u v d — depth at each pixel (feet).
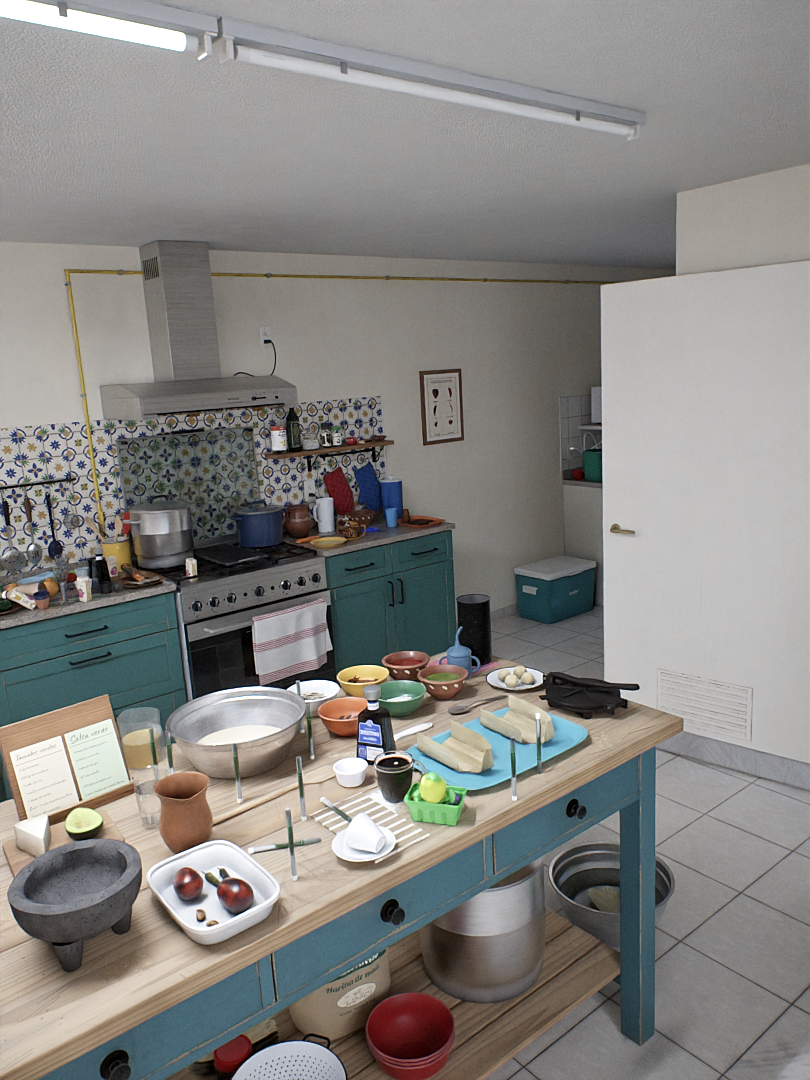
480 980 6.808
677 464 11.412
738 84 6.748
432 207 11.257
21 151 7.435
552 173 9.612
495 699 7.266
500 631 18.383
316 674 13.581
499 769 6.028
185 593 12.031
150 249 12.755
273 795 5.816
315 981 4.831
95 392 12.954
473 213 11.899
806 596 10.588
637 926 6.954
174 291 12.752
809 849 9.823
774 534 10.711
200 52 4.930
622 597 12.382
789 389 10.255
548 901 9.166
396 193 10.205
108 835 5.382
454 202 10.999
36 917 4.053
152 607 11.939
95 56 5.381
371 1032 6.309
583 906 8.196
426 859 5.081
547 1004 6.845
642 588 12.131
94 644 11.460
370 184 9.618
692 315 10.886
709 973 7.970
